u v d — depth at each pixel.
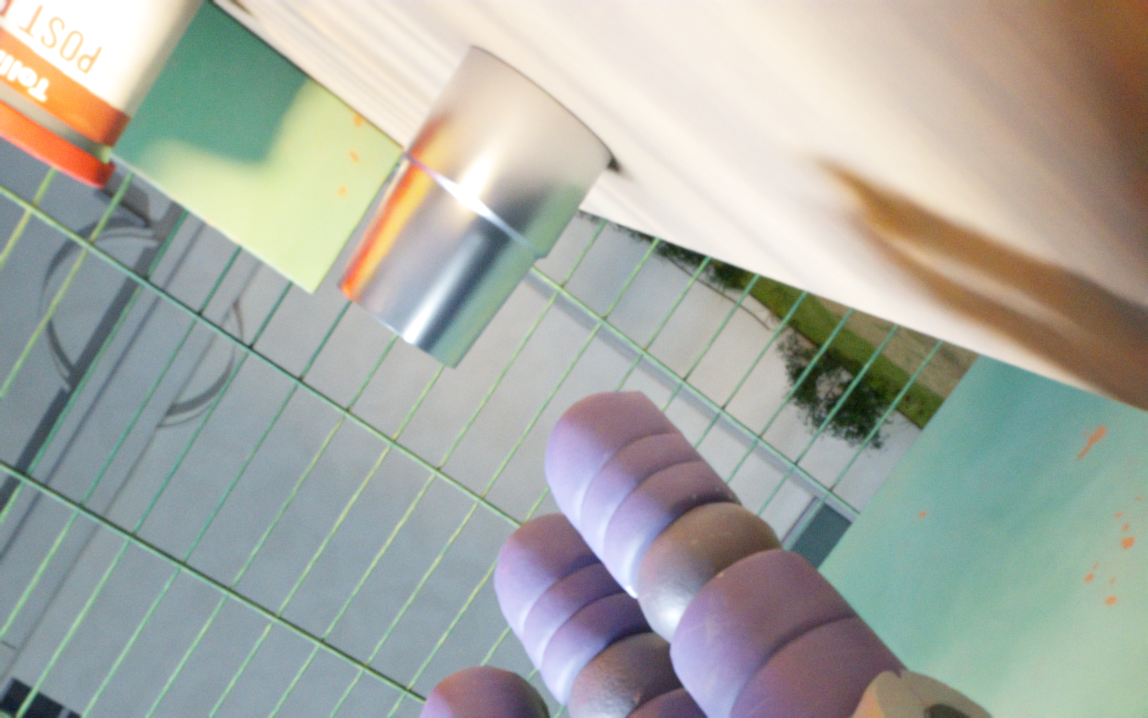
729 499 0.136
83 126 0.472
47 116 0.460
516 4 0.178
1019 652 0.636
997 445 0.723
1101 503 0.639
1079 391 0.690
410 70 0.333
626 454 0.137
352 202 0.649
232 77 0.615
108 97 0.472
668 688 0.147
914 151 0.122
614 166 0.252
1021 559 0.665
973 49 0.092
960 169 0.118
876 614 0.738
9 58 0.445
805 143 0.145
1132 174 0.094
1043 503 0.672
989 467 0.719
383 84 0.417
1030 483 0.687
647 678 0.146
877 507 0.785
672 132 0.187
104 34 0.455
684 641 0.128
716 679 0.125
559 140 0.229
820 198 0.163
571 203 0.238
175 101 0.613
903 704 0.116
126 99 0.480
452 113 0.230
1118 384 0.149
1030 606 0.645
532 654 0.157
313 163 0.638
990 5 0.084
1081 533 0.640
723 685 0.124
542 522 0.159
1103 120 0.089
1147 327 0.123
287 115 0.627
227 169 0.630
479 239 0.233
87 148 0.479
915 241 0.151
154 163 0.621
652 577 0.132
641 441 0.138
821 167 0.149
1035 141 0.100
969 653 0.664
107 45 0.458
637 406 0.141
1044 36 0.083
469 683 0.163
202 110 0.617
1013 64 0.090
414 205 0.233
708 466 0.138
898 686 0.118
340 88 0.570
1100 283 0.121
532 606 0.156
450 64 0.274
